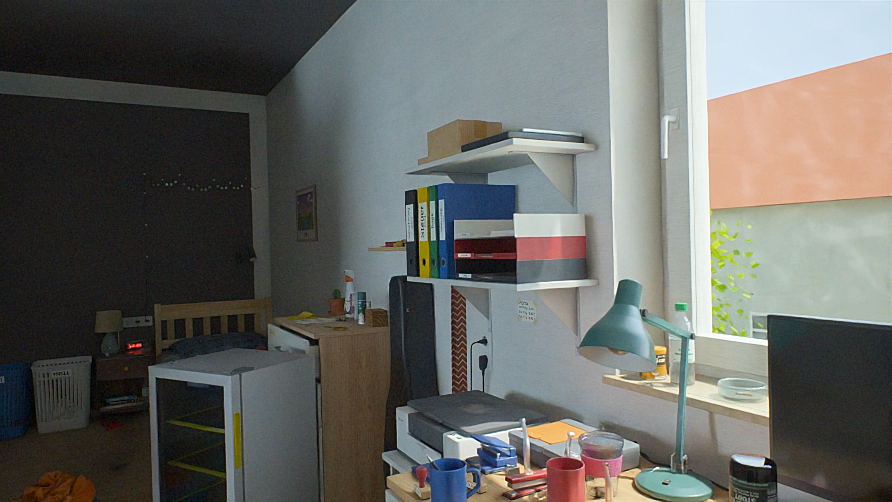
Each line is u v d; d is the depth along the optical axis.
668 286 1.805
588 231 1.814
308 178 4.391
